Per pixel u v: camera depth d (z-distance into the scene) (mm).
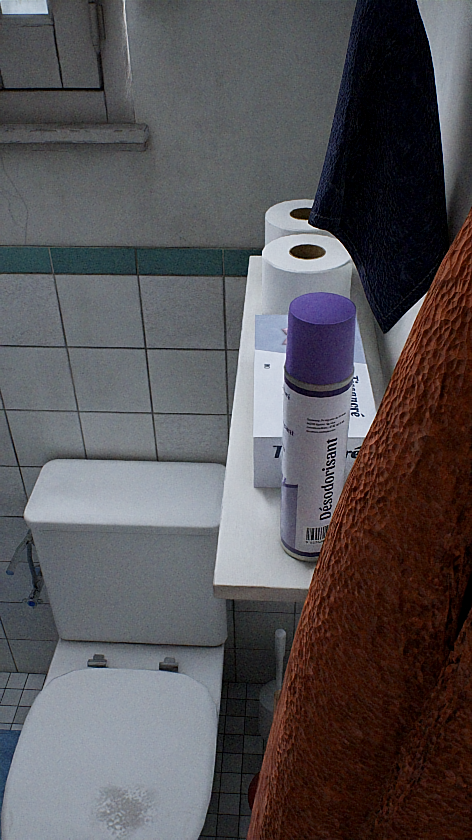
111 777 1345
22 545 1486
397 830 228
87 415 1498
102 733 1413
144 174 1204
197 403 1463
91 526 1408
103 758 1374
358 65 488
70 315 1361
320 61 1088
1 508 1671
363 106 525
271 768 275
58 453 1563
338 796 247
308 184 1197
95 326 1372
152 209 1238
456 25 564
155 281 1309
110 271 1303
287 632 1874
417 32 482
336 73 1096
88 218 1255
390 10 471
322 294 530
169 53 1094
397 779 220
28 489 1631
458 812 214
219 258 1275
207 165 1189
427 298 190
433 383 182
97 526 1407
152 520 1402
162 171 1199
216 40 1079
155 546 1438
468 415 175
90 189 1224
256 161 1180
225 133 1157
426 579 198
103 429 1517
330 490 591
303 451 566
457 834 220
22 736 1421
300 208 1015
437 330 181
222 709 1956
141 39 1085
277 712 275
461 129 539
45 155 1195
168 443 1528
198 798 1317
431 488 188
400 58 492
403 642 211
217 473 1504
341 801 247
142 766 1361
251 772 1820
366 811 245
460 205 537
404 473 195
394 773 221
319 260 884
